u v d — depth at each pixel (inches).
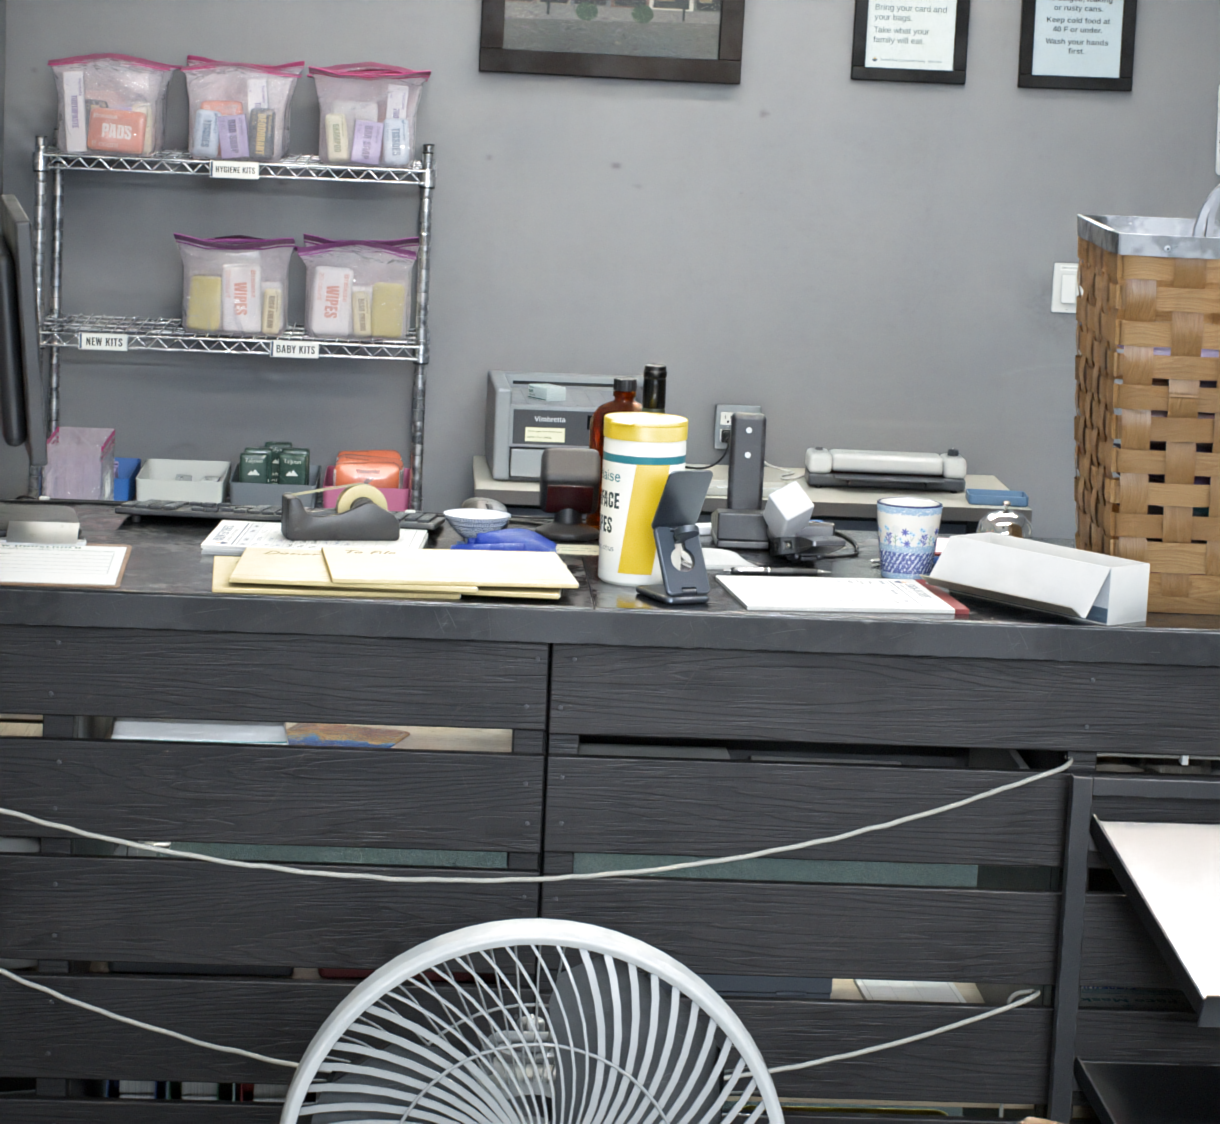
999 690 173.34
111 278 317.03
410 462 321.08
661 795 173.28
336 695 171.69
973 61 317.85
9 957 172.96
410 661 171.60
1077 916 172.85
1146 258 172.26
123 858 172.54
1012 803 174.25
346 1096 118.54
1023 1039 176.22
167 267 317.13
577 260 318.90
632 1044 116.93
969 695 173.30
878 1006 175.56
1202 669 173.69
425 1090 116.62
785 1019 175.43
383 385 319.83
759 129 317.85
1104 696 173.65
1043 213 320.37
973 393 322.69
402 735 193.24
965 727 173.55
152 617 169.23
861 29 316.02
